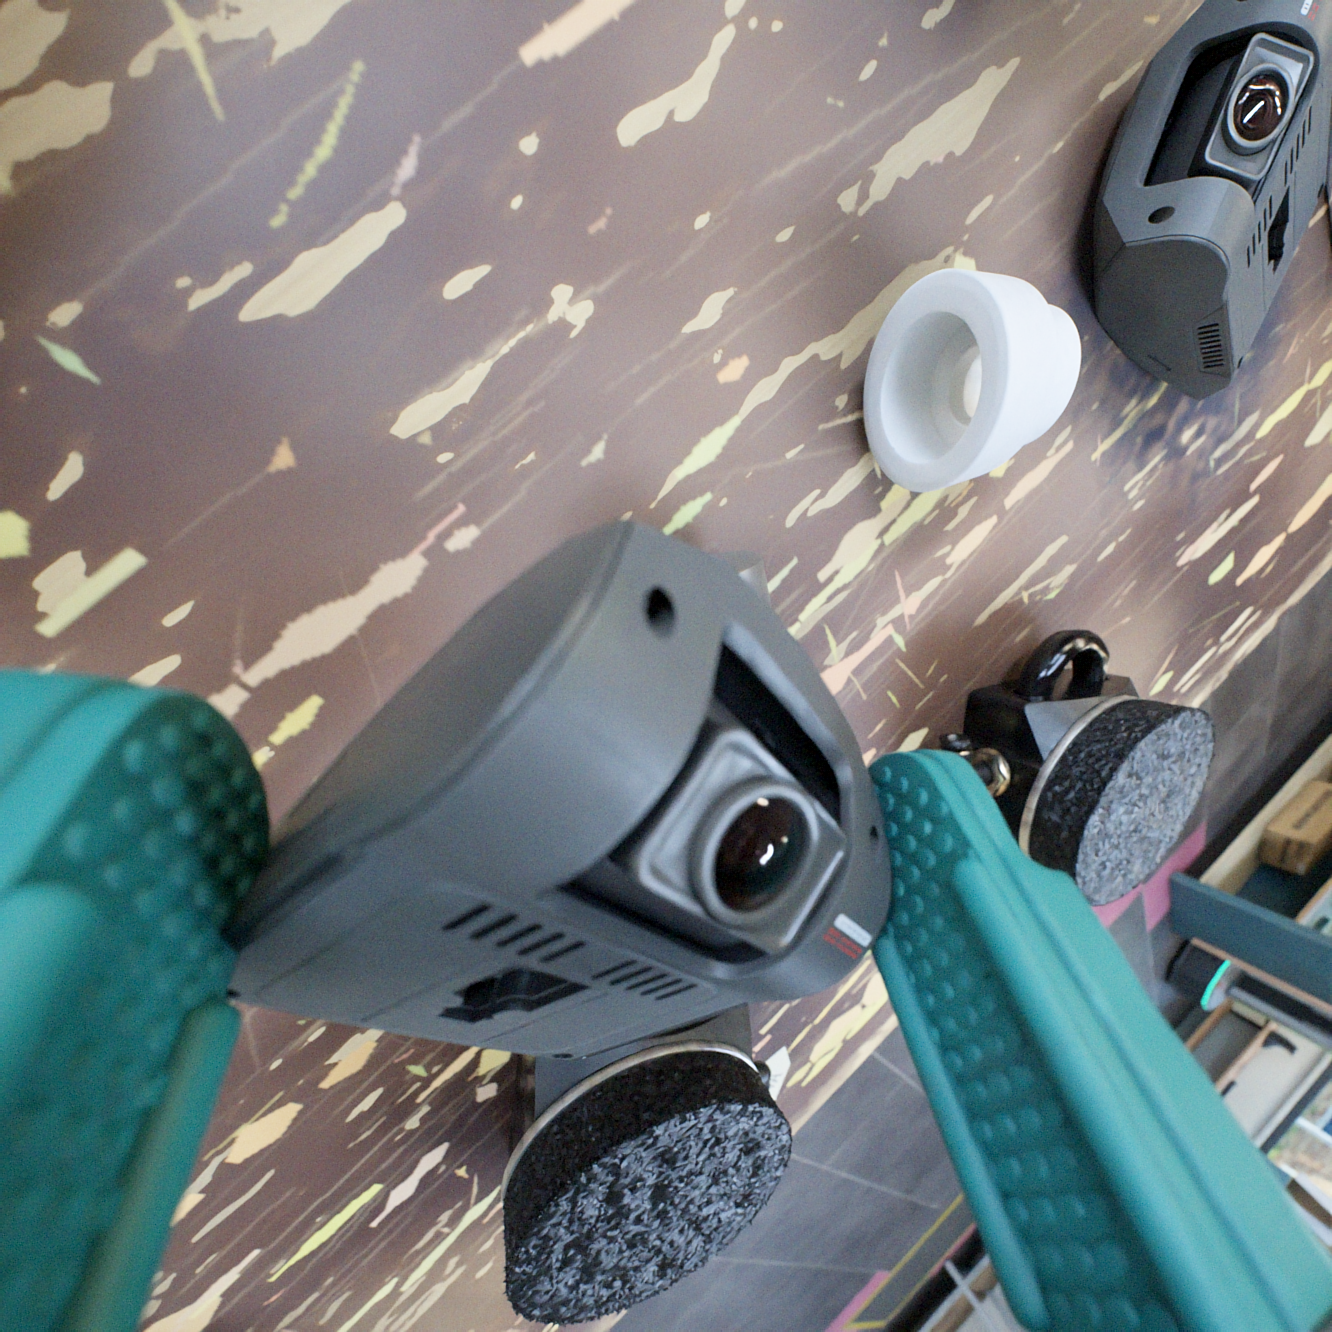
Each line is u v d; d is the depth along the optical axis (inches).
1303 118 5.66
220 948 1.99
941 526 7.13
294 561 4.20
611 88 4.00
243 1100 5.69
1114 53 5.72
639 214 4.37
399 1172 7.06
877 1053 75.18
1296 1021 118.38
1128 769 7.19
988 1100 2.49
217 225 3.40
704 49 4.16
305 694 4.57
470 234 3.95
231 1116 5.70
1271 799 107.38
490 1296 9.01
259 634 4.27
